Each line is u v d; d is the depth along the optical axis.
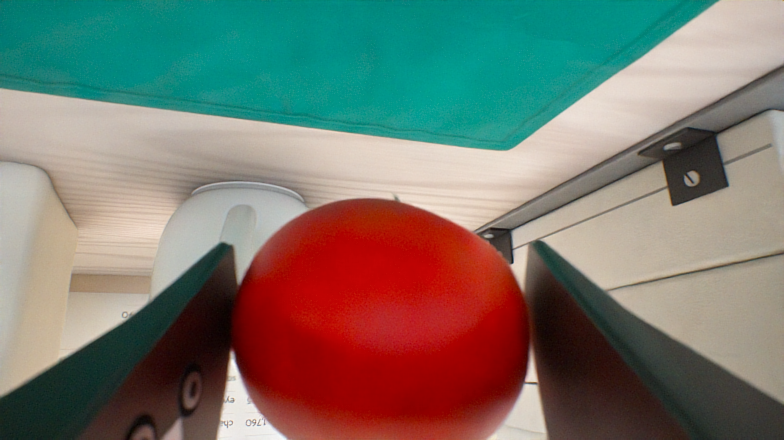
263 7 0.111
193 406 0.079
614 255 0.215
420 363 0.073
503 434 0.284
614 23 0.120
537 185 0.231
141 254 0.336
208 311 0.085
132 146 0.178
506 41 0.125
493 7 0.113
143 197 0.229
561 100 0.155
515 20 0.118
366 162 0.199
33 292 0.197
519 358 0.083
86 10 0.110
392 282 0.074
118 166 0.195
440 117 0.163
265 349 0.079
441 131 0.172
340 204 0.089
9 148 0.177
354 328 0.073
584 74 0.142
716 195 0.173
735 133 0.168
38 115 0.155
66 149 0.179
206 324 0.084
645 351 0.064
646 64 0.140
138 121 0.161
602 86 0.150
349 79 0.140
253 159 0.193
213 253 0.092
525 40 0.125
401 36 0.122
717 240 0.172
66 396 0.056
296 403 0.078
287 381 0.077
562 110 0.162
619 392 0.065
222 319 0.091
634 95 0.156
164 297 0.077
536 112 0.162
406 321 0.073
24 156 0.183
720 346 0.168
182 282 0.082
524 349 0.085
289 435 0.086
